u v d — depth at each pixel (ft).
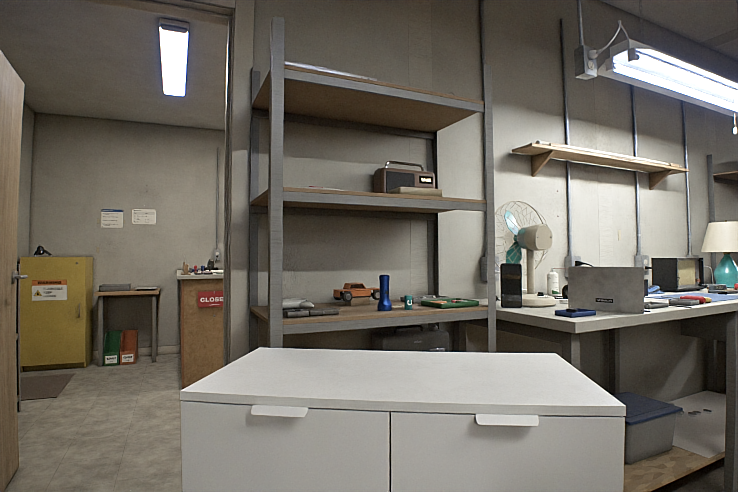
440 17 6.395
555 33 7.440
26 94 12.396
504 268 5.381
